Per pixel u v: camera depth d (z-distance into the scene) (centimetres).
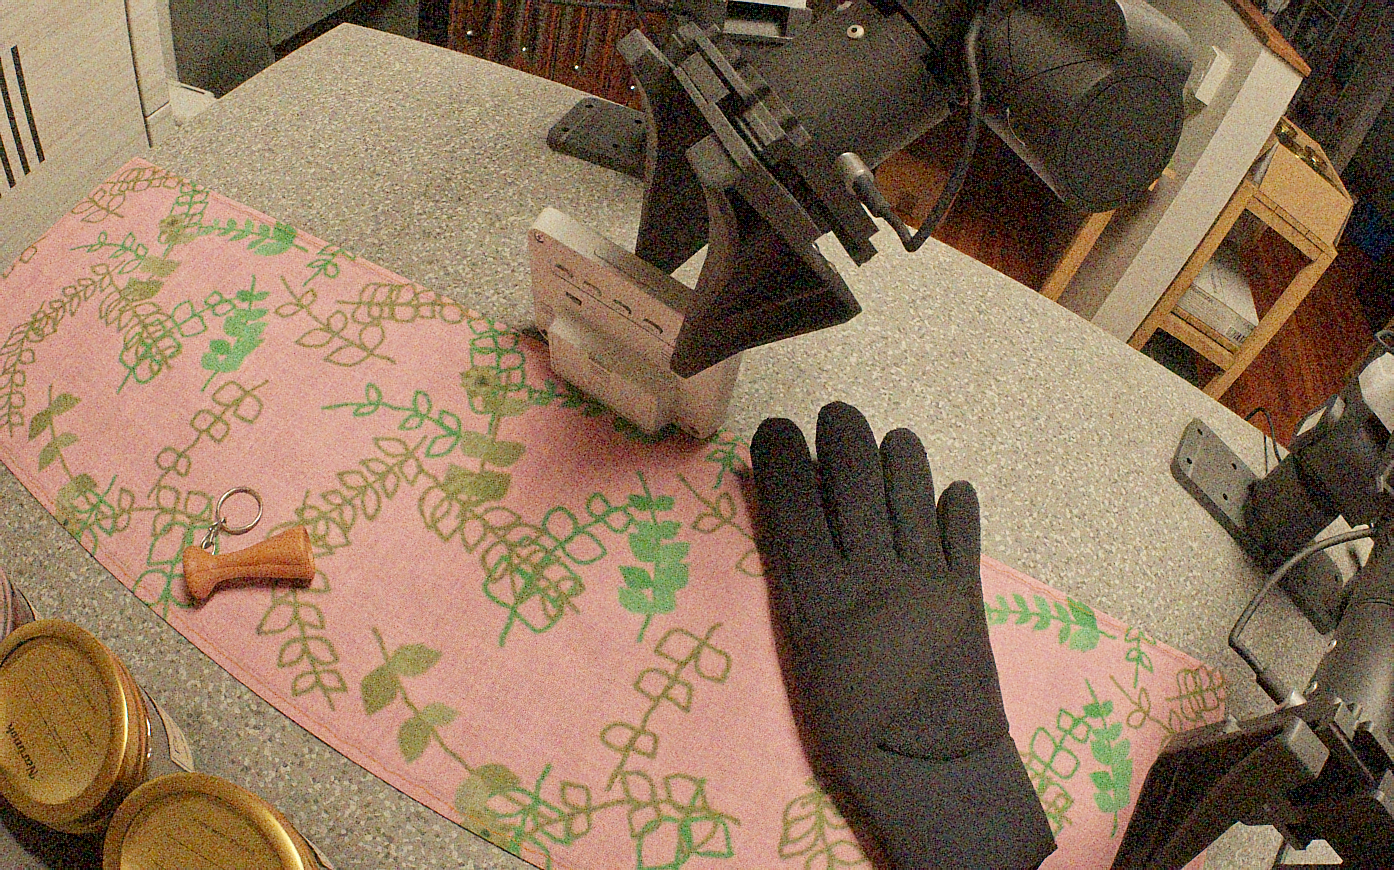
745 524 38.8
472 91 57.1
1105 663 37.6
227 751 27.2
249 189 46.6
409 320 42.2
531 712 31.3
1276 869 20.6
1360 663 18.3
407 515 35.2
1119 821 31.8
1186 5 146.1
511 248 47.1
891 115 25.1
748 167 22.3
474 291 44.5
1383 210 381.3
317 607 31.9
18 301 37.2
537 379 41.5
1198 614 40.8
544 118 56.2
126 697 18.9
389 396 39.1
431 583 33.8
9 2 30.0
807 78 24.9
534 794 29.3
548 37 149.2
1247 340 142.6
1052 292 169.1
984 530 41.5
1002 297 54.1
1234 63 109.7
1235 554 44.4
